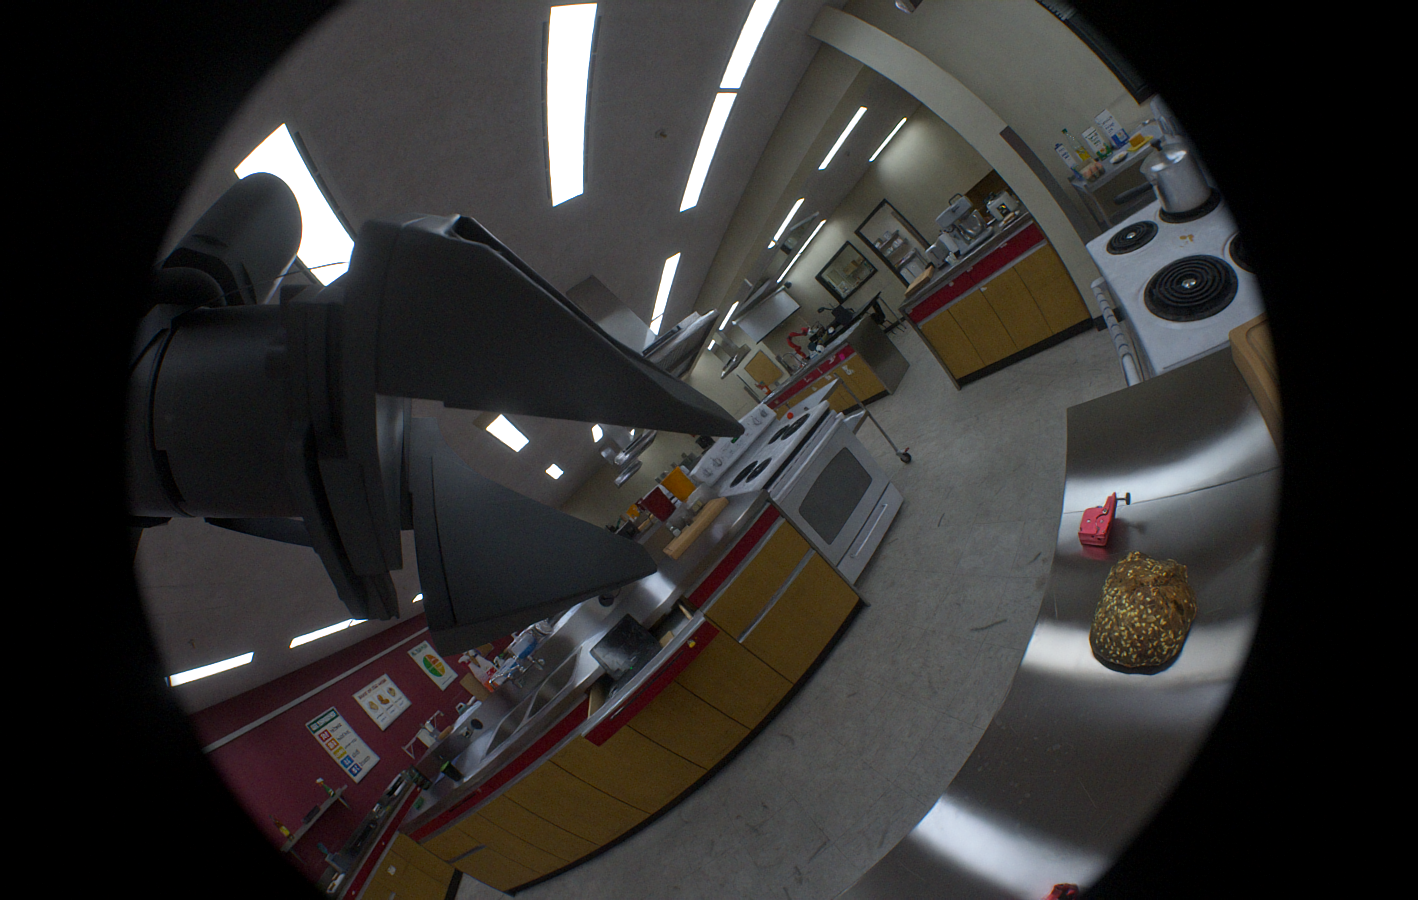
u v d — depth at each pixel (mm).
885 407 3497
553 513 109
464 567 76
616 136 1150
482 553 82
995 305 1567
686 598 1296
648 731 1100
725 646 1270
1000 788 89
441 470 97
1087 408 256
